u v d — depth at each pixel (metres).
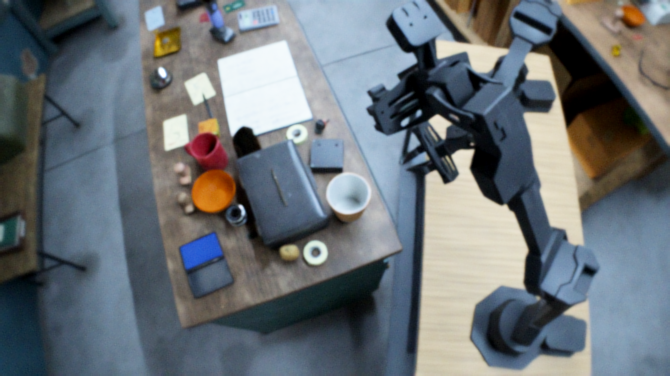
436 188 1.003
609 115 1.710
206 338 1.682
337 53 2.422
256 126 1.079
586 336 0.761
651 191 1.921
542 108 1.099
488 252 0.921
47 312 1.724
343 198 0.983
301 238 0.943
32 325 1.621
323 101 1.123
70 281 1.804
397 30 0.376
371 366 1.613
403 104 0.429
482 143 0.369
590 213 1.884
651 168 1.822
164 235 0.955
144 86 1.187
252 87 1.146
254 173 0.934
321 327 1.700
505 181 0.366
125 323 1.709
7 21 2.070
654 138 1.162
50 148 2.201
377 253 0.920
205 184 0.988
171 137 1.087
